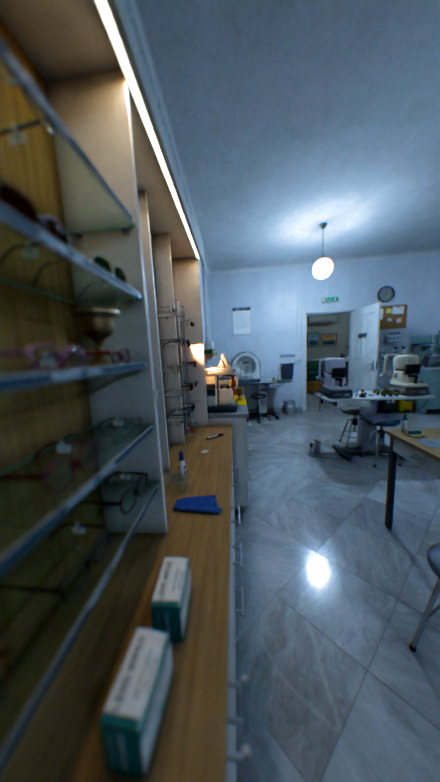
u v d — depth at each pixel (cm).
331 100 173.6
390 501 182.4
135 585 62.3
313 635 119.7
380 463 288.5
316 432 407.1
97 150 63.6
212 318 539.1
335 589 141.7
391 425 269.9
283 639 118.7
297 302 515.6
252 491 246.1
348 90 167.5
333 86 164.3
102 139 63.1
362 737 87.7
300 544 175.9
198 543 74.9
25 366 52.9
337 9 126.9
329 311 510.3
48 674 30.2
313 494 235.1
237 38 136.3
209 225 332.3
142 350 70.8
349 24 133.1
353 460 300.0
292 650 114.2
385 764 81.8
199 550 72.2
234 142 203.5
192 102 169.4
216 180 246.9
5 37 51.1
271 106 175.3
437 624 121.2
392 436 171.0
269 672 106.9
